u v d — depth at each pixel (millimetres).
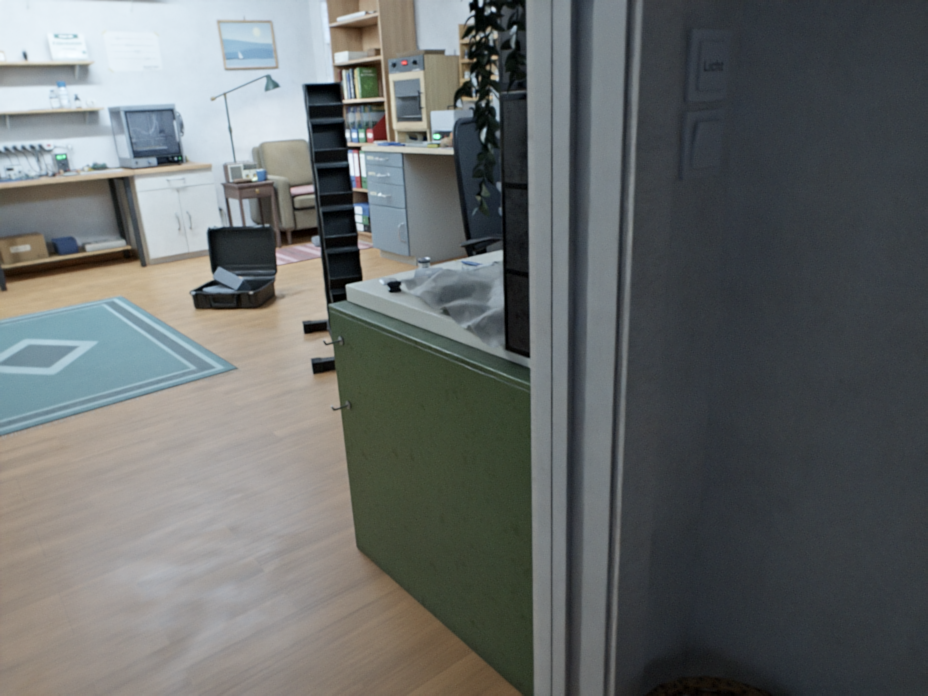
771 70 835
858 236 805
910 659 883
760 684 1083
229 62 6116
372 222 5320
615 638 991
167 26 5744
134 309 4308
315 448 2438
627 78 742
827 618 961
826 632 968
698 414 1015
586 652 1045
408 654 1505
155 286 4887
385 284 1626
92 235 5769
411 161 4854
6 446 2574
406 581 1681
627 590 976
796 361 903
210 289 4335
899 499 843
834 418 882
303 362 3272
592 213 821
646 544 979
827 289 848
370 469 1682
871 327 819
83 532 2011
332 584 1738
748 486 1009
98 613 1678
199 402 2878
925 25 704
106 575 1817
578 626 1045
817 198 830
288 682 1447
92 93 5522
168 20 5738
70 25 5321
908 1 710
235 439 2536
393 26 5166
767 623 1043
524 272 1075
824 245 838
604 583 972
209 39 5973
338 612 1640
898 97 738
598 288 843
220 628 1609
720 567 1087
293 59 6477
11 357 3538
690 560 1114
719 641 1127
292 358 3332
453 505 1413
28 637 1612
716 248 936
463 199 2620
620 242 803
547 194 871
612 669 1014
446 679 1434
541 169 868
